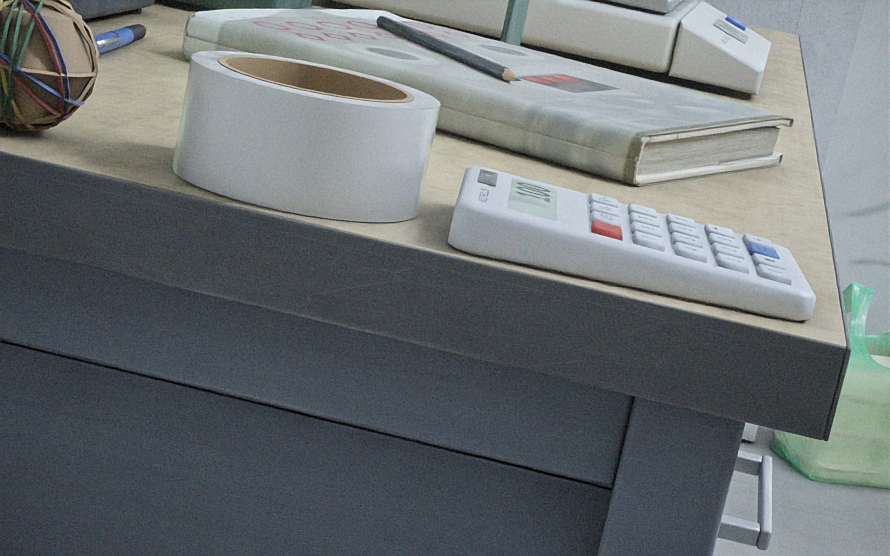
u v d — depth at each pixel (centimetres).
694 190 105.5
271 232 78.1
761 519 103.8
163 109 96.6
